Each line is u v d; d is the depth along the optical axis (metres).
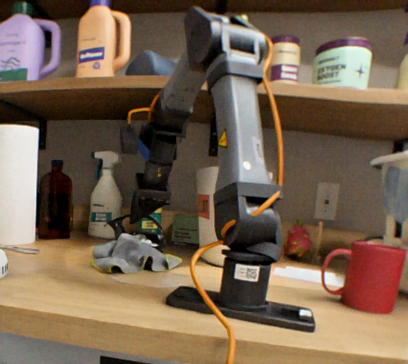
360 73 0.649
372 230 0.938
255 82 0.418
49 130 1.152
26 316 0.407
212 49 0.419
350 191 0.935
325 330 0.374
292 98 0.648
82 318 0.388
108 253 0.700
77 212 1.170
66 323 0.395
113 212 0.992
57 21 1.061
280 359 0.338
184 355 0.365
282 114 0.784
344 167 0.926
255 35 0.418
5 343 0.511
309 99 0.635
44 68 0.888
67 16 1.032
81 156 1.142
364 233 0.934
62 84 0.757
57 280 0.536
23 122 1.170
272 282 0.596
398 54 0.822
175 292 0.469
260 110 0.780
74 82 0.749
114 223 0.832
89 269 0.621
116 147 1.106
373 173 0.905
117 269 0.633
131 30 1.008
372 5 0.794
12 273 0.562
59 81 0.757
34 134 0.797
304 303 0.480
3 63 0.860
